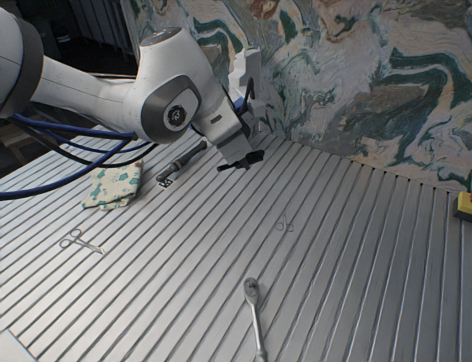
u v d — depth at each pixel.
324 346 0.584
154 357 0.574
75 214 0.862
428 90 0.770
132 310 0.644
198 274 0.708
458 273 0.712
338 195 0.905
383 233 0.792
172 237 0.802
